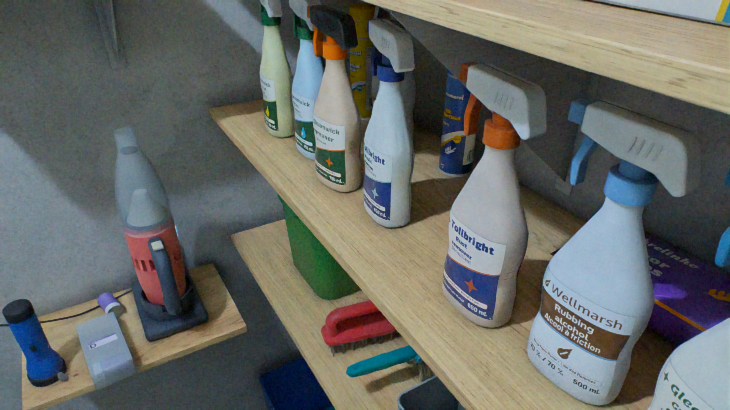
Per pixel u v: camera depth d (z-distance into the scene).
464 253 0.515
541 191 0.775
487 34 0.321
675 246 0.612
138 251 0.983
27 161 0.972
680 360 0.348
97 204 1.077
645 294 0.394
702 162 0.559
